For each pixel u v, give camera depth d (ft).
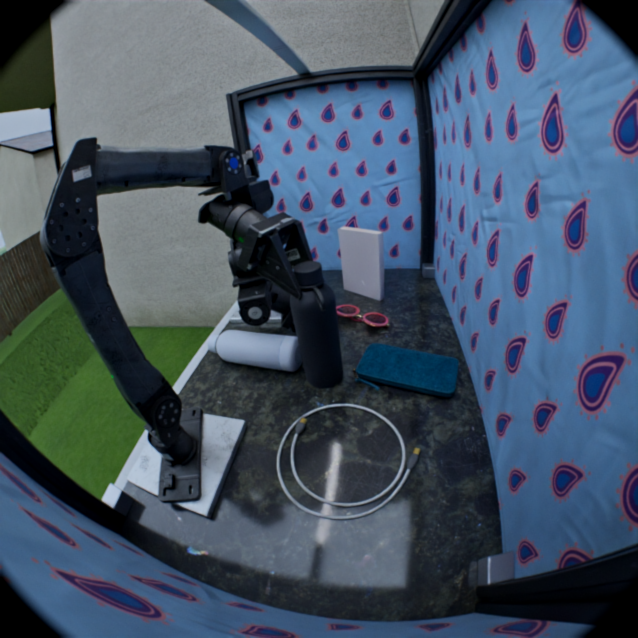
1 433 0.385
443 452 1.148
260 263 1.279
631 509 0.172
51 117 8.472
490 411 1.163
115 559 0.366
